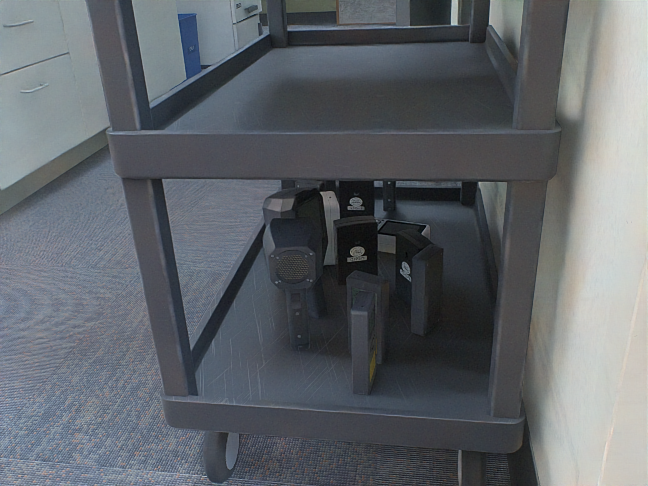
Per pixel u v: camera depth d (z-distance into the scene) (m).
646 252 0.374
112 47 0.596
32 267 1.544
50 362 1.183
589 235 0.547
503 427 0.717
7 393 1.105
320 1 5.585
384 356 0.869
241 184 2.006
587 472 0.488
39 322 1.313
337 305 1.015
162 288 0.712
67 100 2.035
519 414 0.721
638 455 0.440
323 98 0.853
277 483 0.893
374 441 0.756
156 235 0.682
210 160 0.624
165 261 0.700
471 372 0.845
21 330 1.288
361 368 0.793
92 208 1.879
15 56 1.771
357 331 0.769
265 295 1.054
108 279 1.470
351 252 1.048
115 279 1.468
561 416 0.634
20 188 1.959
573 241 0.604
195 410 0.778
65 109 2.025
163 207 0.690
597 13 0.540
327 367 0.869
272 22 1.252
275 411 0.759
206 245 1.611
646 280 0.381
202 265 1.512
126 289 1.423
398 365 0.866
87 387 1.110
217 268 1.494
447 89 0.867
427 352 0.890
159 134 0.620
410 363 0.869
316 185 1.154
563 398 0.628
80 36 2.101
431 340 0.916
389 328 0.949
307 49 1.240
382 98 0.837
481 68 0.988
